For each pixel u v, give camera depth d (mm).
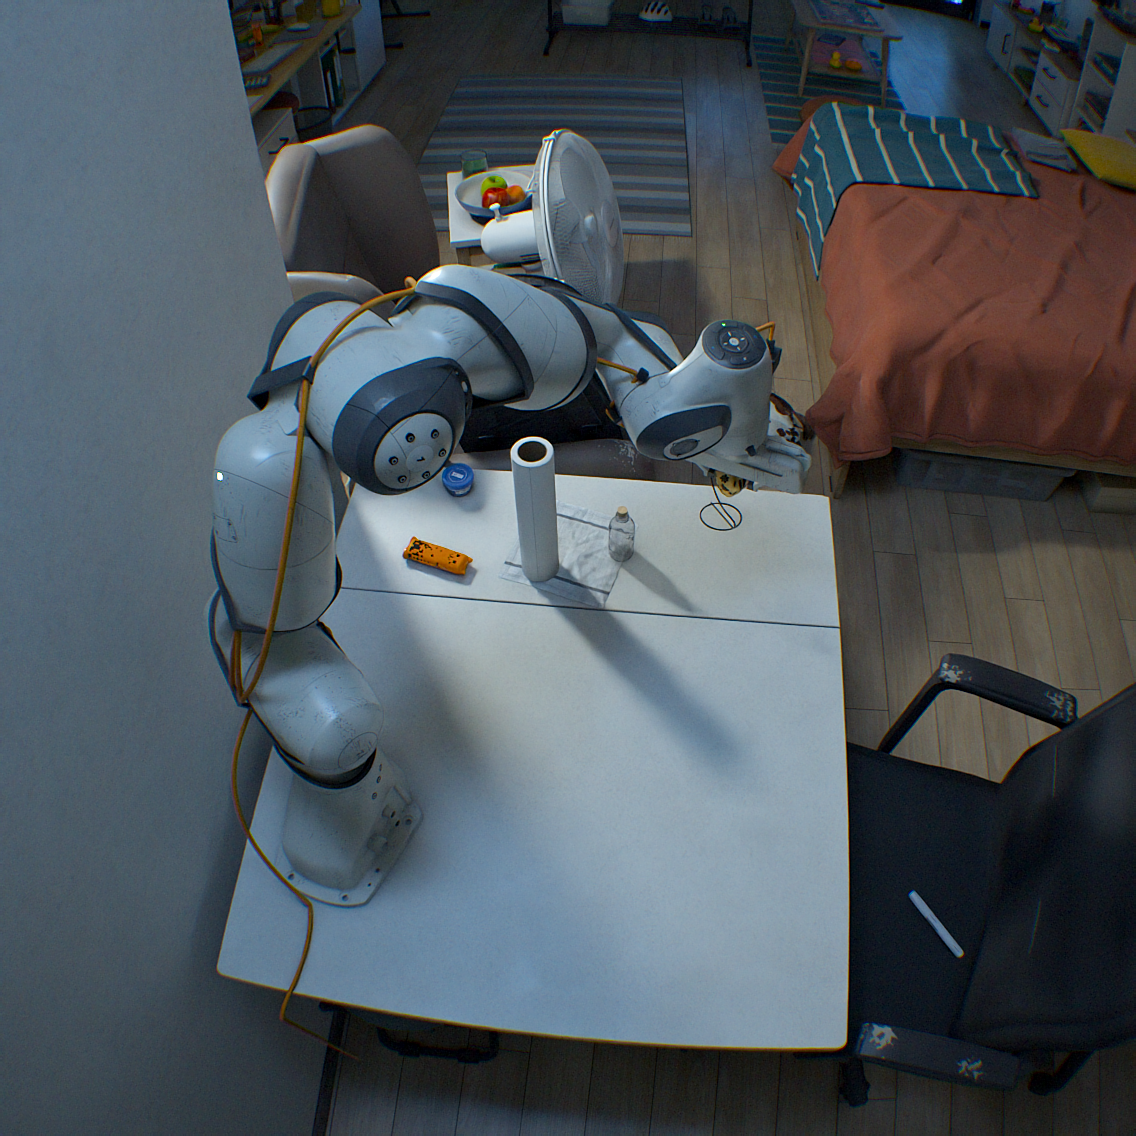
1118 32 3061
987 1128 1419
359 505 1473
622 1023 973
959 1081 927
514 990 1000
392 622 1330
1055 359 1970
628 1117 1500
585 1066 1568
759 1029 962
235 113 952
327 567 774
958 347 1993
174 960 956
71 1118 679
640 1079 1549
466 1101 1520
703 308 2989
